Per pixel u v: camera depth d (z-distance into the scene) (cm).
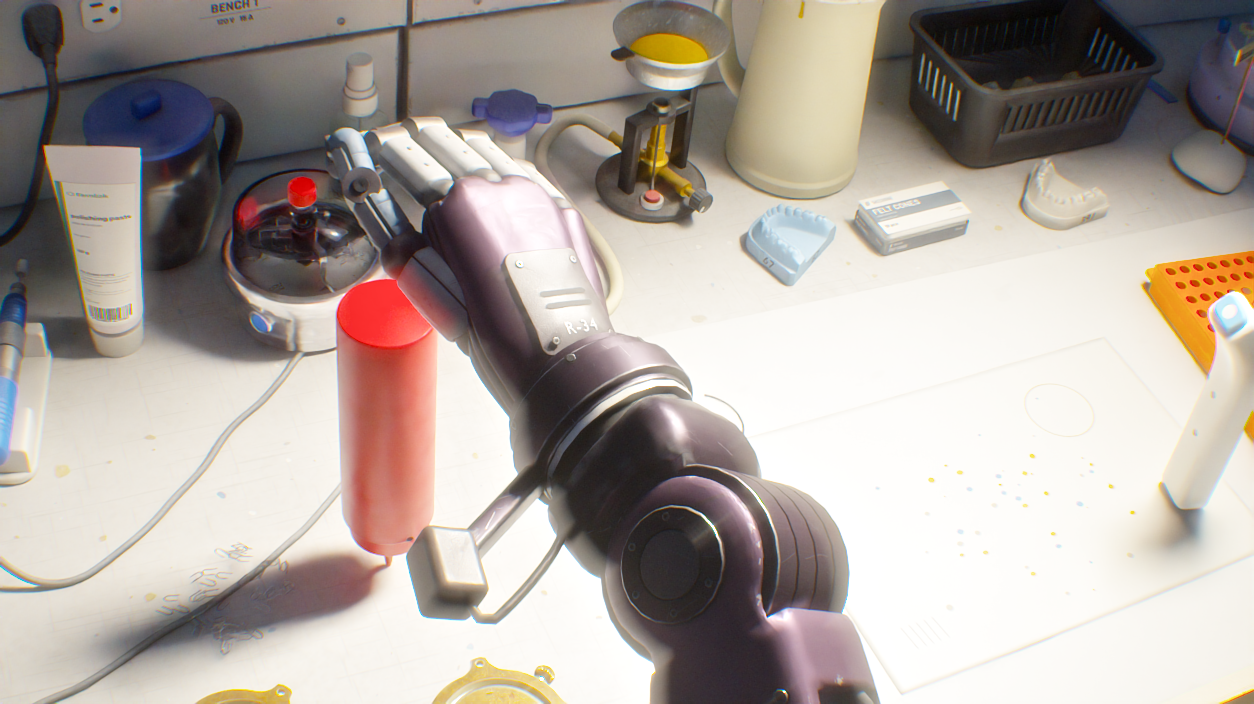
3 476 98.3
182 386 106.5
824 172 125.7
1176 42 151.5
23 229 116.4
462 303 56.3
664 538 49.8
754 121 124.6
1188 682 95.3
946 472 106.5
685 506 49.9
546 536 100.4
